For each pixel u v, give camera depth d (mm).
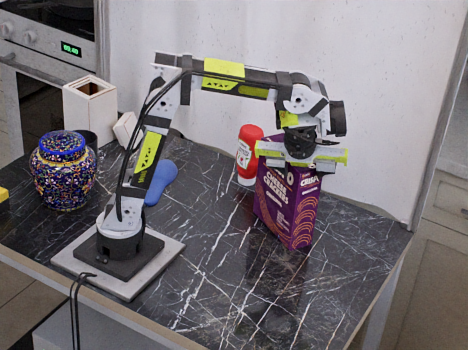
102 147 1928
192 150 1951
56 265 1534
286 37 1711
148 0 1842
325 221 1741
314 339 1426
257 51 1756
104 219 1493
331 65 1674
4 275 2666
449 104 1534
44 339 1840
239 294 1513
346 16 1597
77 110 1862
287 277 1567
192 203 1757
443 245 1991
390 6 1543
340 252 1650
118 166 1861
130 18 1906
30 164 1645
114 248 1506
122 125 1885
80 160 1643
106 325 1894
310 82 1382
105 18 1960
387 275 1599
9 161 2857
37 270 1558
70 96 1856
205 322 1440
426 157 1646
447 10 1476
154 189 1772
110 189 1778
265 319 1460
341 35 1624
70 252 1557
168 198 1766
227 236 1665
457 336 2111
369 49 1611
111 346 1837
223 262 1591
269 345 1404
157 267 1540
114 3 1917
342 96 1693
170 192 1787
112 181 1806
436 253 2015
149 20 1871
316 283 1559
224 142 1950
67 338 1847
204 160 1916
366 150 1740
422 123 1618
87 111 1838
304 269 1593
